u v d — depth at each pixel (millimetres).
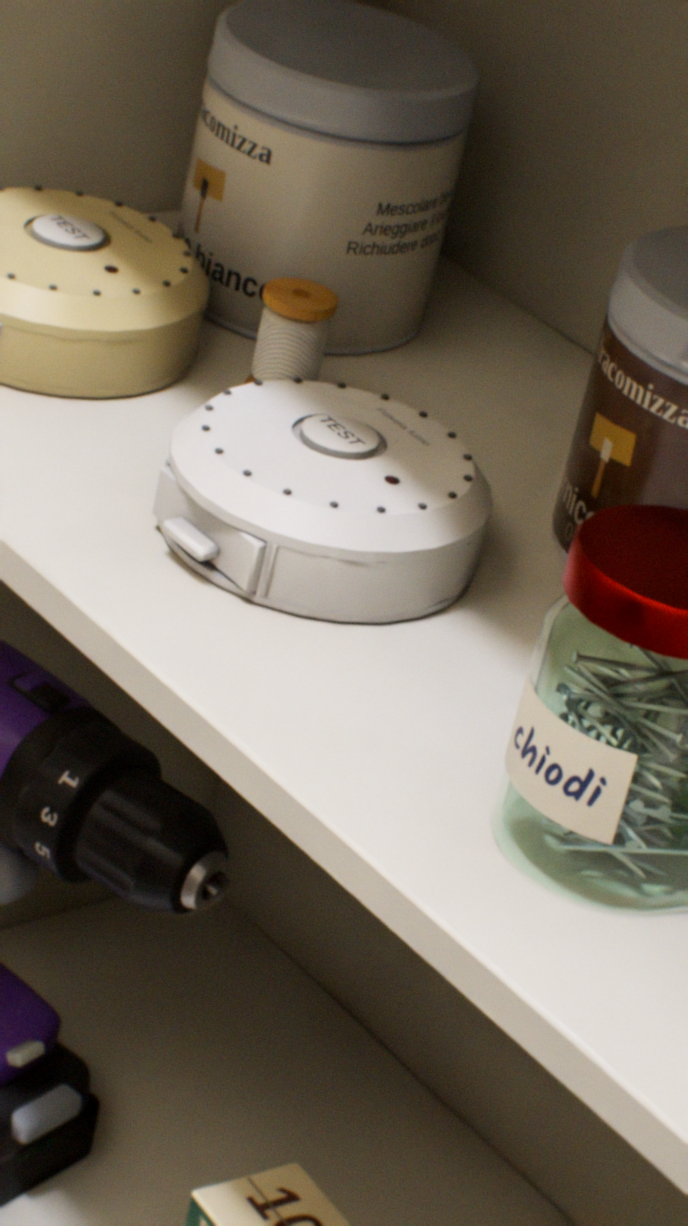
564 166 1186
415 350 1160
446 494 976
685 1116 780
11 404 1052
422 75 1115
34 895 1396
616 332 997
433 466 989
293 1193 1067
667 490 991
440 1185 1297
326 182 1103
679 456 984
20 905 1394
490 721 932
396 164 1105
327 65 1104
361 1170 1295
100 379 1063
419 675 947
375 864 853
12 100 1153
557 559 1034
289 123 1097
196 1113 1306
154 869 1115
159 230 1114
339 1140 1310
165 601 955
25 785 1134
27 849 1144
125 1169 1265
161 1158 1276
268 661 936
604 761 831
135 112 1194
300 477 963
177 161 1221
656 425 985
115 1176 1260
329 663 943
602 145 1168
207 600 961
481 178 1224
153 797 1129
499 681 954
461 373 1150
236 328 1138
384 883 850
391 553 955
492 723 931
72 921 1407
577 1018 808
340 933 1386
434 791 891
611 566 822
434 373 1145
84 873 1152
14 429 1036
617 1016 812
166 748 1402
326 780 884
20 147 1167
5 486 1000
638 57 1145
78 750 1135
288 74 1089
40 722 1144
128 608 947
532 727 847
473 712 934
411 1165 1305
